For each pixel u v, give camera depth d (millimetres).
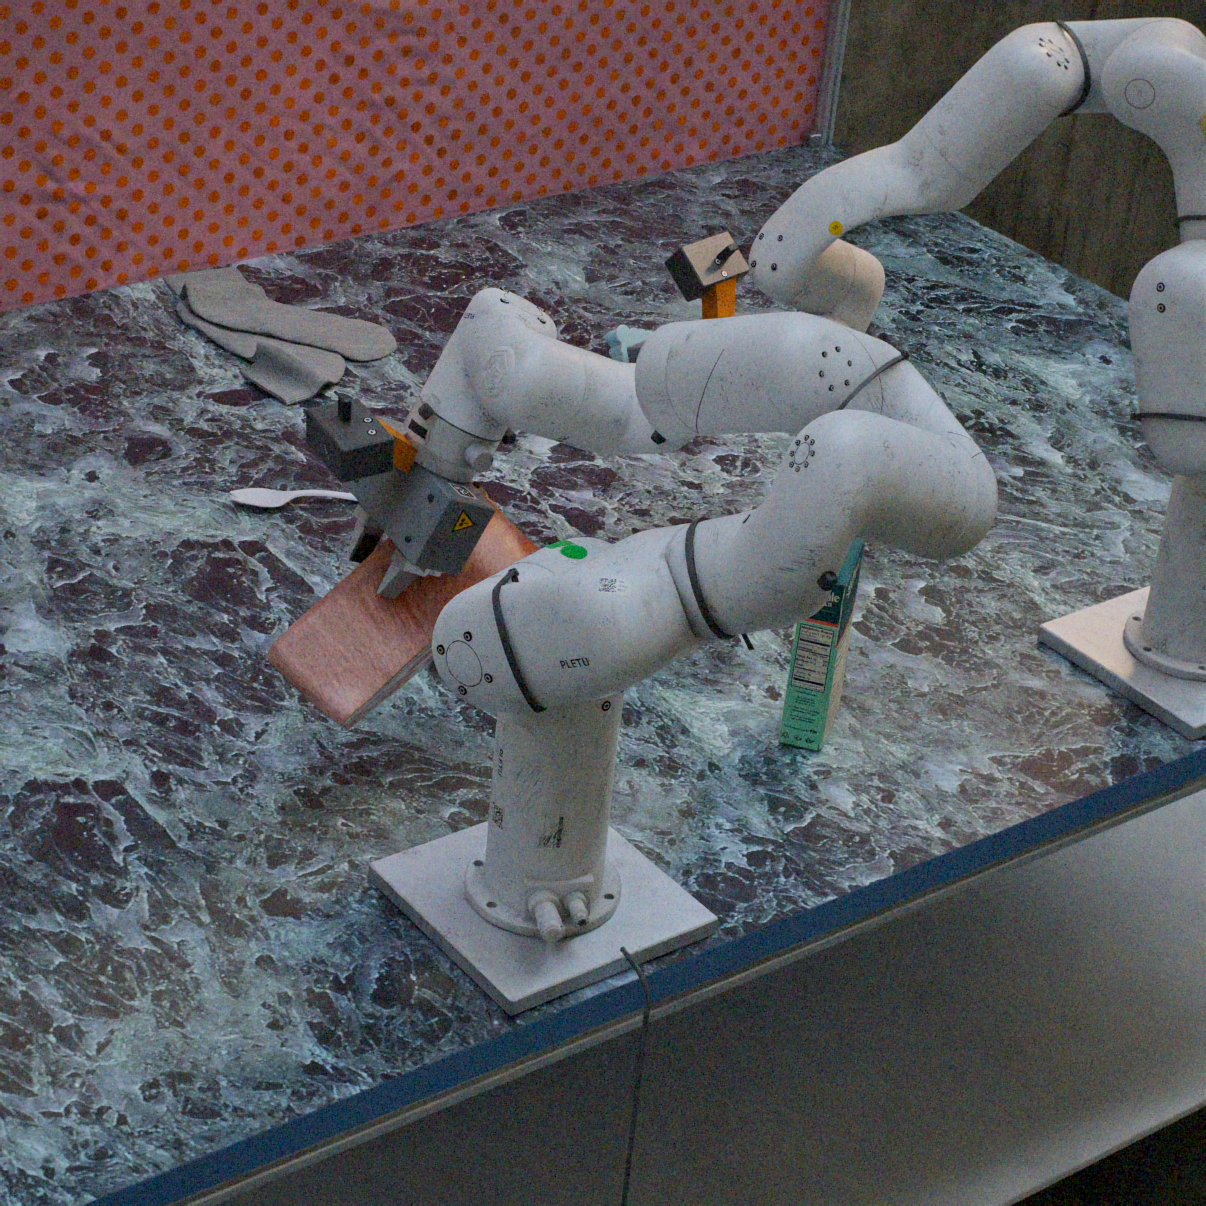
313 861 2262
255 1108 2003
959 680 2585
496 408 2117
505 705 2008
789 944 2270
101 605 2572
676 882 2279
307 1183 2713
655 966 2182
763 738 2473
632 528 2781
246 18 3099
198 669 2493
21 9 2925
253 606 2593
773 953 2279
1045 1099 2913
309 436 2193
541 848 2148
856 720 2511
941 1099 2899
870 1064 2938
